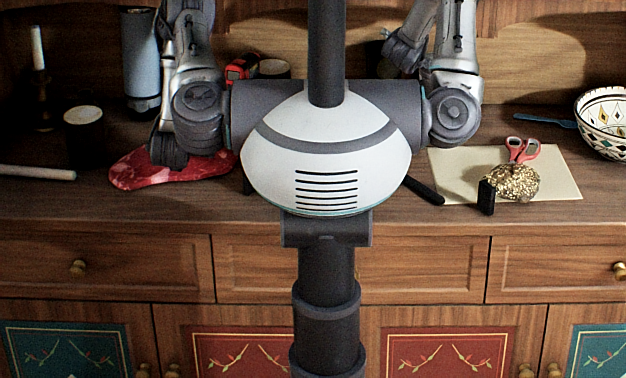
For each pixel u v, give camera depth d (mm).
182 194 1837
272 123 1384
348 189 1364
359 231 1498
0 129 1964
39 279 1829
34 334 1897
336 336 1584
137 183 1829
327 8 1314
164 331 1911
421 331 1976
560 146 2092
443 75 1462
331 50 1346
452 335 1989
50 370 1947
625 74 2234
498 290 1934
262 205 1826
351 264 1554
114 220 1749
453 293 1927
